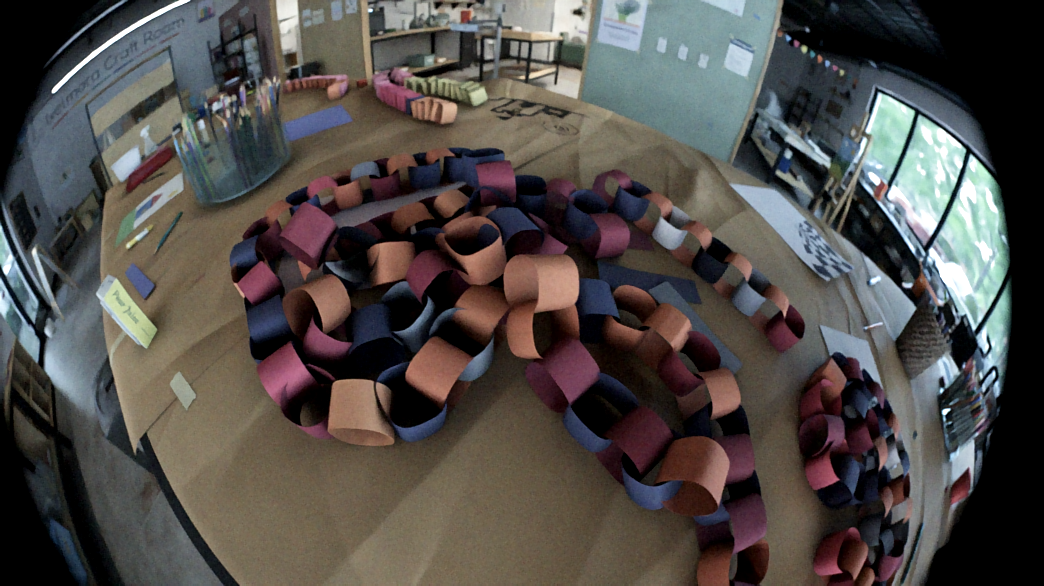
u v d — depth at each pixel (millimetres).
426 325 281
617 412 279
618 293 329
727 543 164
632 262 415
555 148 635
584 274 393
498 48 3198
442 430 260
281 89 1178
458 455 247
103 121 894
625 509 219
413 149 597
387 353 304
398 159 453
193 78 3532
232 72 926
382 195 460
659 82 2064
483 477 236
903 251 1740
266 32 3181
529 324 253
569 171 568
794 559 151
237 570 139
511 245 340
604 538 203
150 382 229
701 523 195
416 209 371
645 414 226
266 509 188
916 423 198
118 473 576
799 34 3513
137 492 584
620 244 386
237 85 980
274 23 3052
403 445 248
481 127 689
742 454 198
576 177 555
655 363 312
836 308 396
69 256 1515
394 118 727
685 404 280
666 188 571
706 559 168
